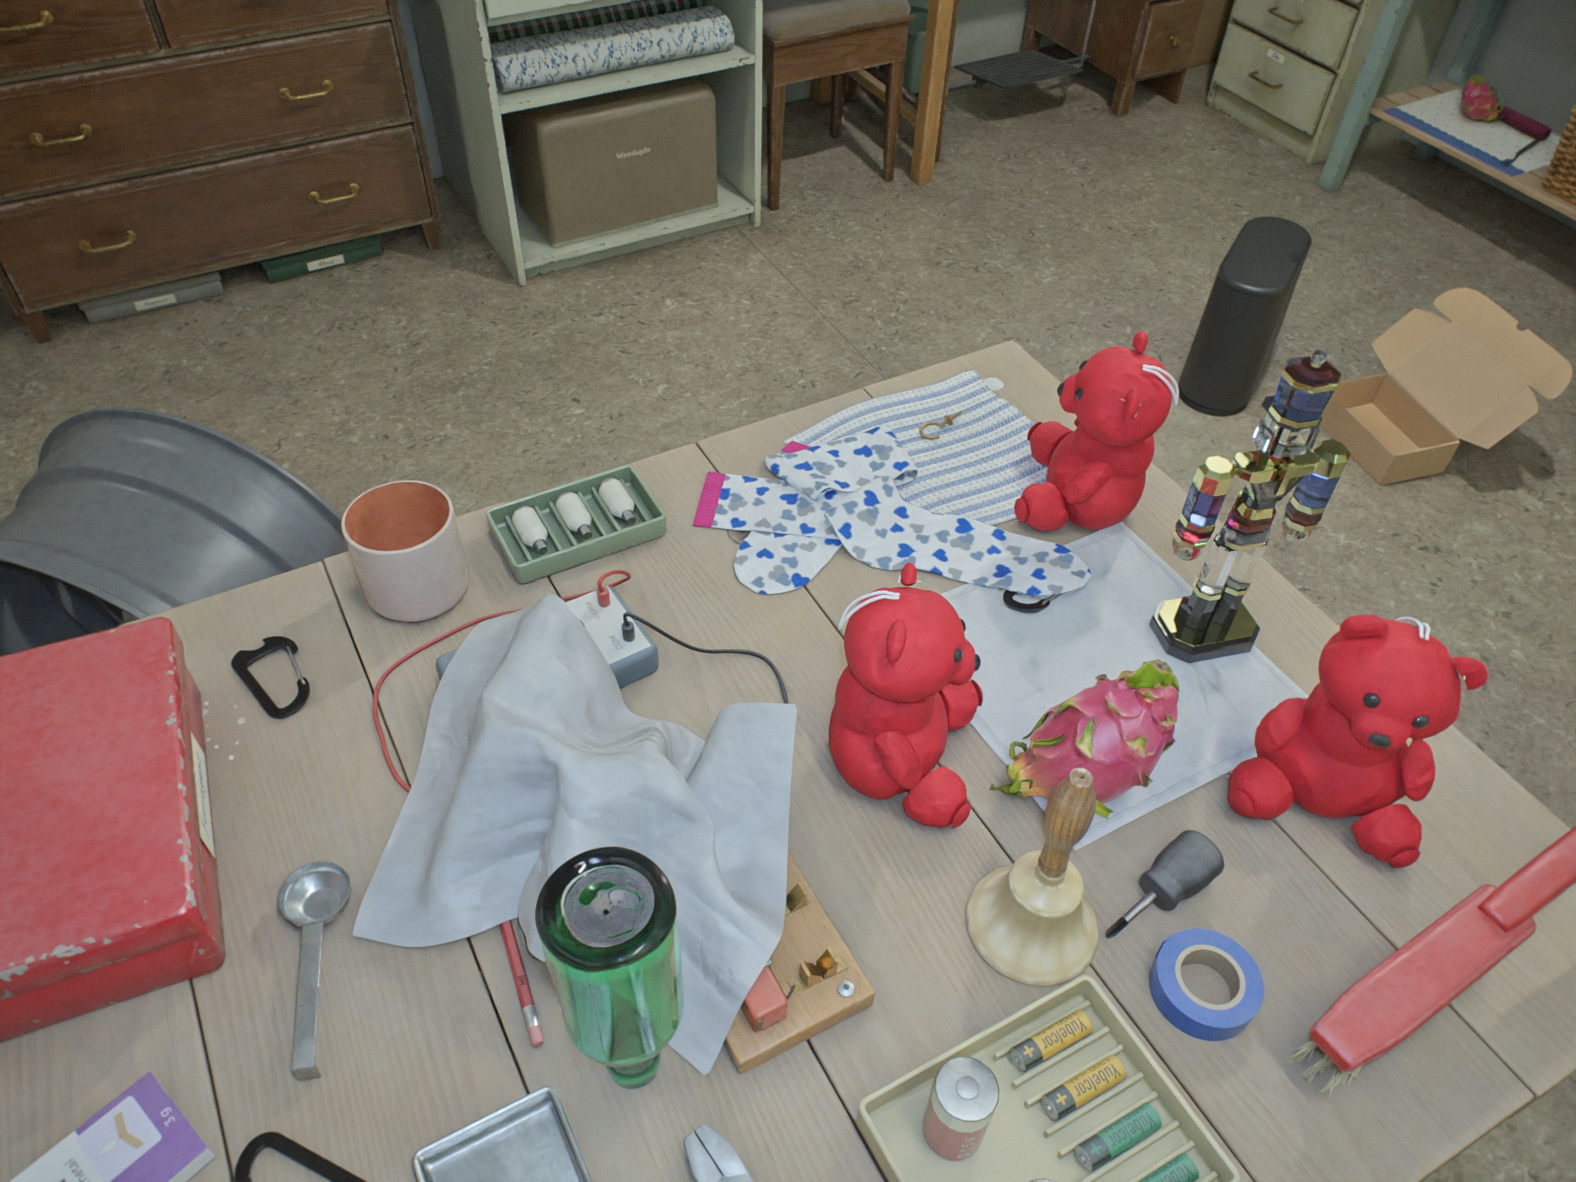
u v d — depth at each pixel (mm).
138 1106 634
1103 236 3040
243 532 1518
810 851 770
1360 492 2372
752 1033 668
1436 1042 693
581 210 2789
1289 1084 673
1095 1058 678
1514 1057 688
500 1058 673
